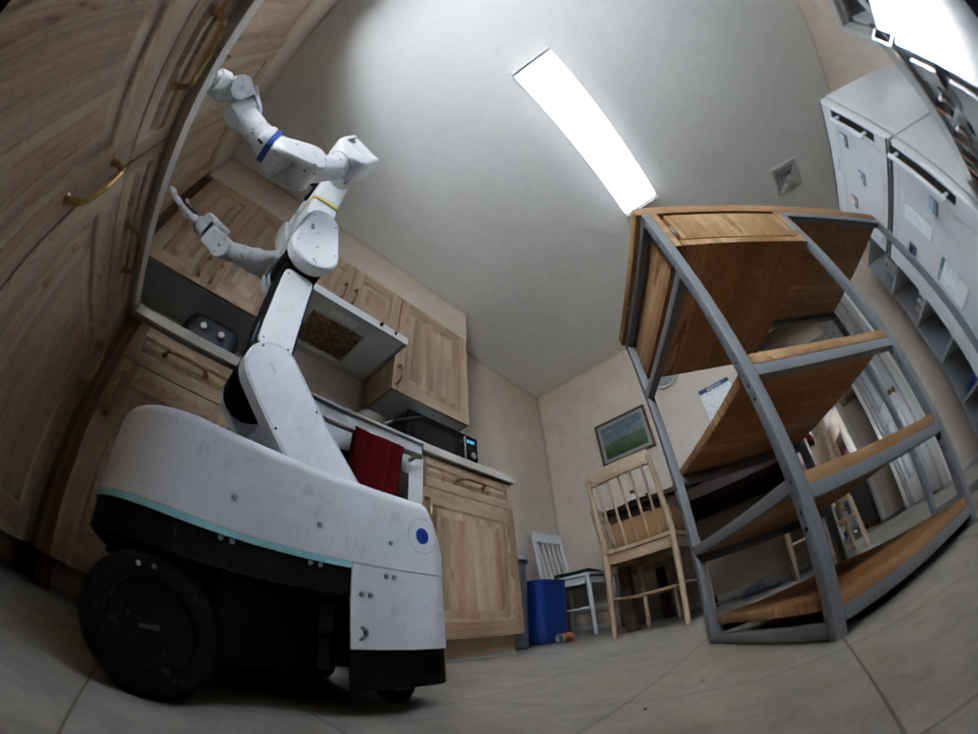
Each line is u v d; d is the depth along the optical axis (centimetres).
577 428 350.1
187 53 30.2
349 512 51.9
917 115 47.5
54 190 20.3
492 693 55.4
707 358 105.0
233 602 40.2
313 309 182.6
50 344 36.1
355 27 126.9
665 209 82.4
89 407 61.5
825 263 63.9
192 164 119.6
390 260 255.7
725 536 60.2
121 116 26.2
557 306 302.5
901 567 24.8
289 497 45.1
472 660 122.6
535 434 365.8
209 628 28.2
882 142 67.8
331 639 74.0
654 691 37.7
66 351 44.4
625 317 110.8
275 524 41.4
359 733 28.3
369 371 224.8
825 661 20.4
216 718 20.7
